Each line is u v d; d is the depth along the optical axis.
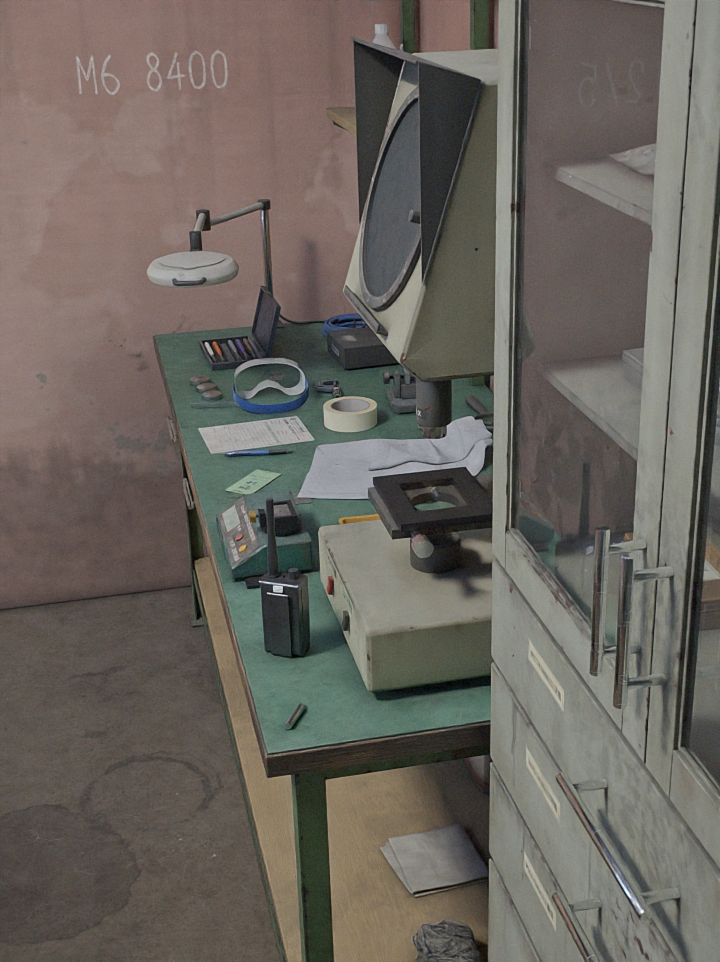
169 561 3.788
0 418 3.523
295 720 1.724
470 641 1.761
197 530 3.569
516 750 1.565
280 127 3.392
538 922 1.556
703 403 0.989
